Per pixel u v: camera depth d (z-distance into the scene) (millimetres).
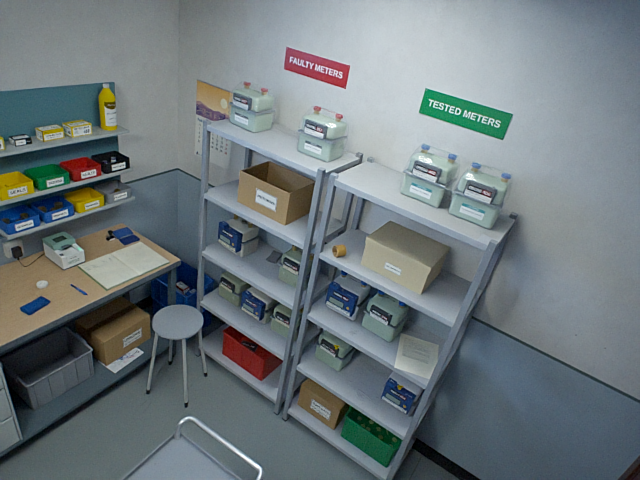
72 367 2664
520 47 1816
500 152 2004
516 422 2455
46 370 2802
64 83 2380
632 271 1875
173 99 3020
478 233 1838
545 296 2120
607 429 2178
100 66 2504
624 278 1901
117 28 2493
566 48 1730
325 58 2319
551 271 2063
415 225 2375
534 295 2148
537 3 1731
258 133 2426
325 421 2851
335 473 2718
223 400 3025
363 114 2316
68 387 2704
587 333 2070
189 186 3315
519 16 1780
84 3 2293
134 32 2587
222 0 2558
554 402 2286
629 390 2054
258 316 2883
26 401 2572
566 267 2019
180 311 2832
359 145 2394
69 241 2584
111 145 2732
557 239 1999
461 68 1971
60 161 2505
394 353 2341
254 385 3031
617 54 1649
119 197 2752
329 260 2253
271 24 2433
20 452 2495
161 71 2849
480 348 2418
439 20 1951
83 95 2456
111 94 2486
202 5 2651
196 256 3577
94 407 2812
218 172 3086
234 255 2853
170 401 2946
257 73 2602
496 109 1946
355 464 2791
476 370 2482
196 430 2801
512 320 2257
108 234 2929
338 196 2589
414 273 2090
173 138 3163
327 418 2828
